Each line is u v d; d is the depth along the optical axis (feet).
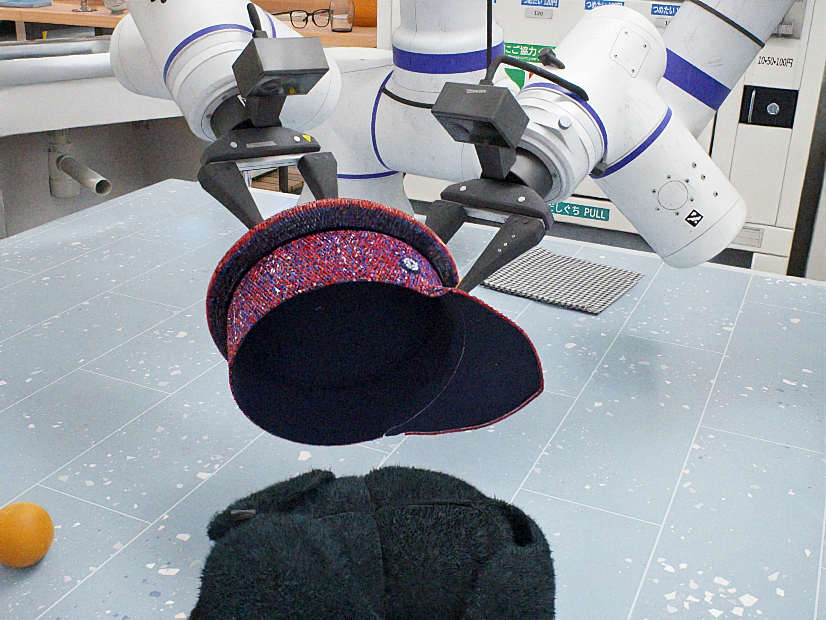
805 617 2.332
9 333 3.745
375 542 1.792
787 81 6.260
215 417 3.179
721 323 4.047
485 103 2.499
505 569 1.785
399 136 4.416
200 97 2.736
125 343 3.692
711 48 3.206
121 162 8.382
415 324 2.730
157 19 2.841
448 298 2.403
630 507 2.760
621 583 2.441
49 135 7.336
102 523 2.613
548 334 3.889
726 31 3.181
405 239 2.456
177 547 2.526
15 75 6.169
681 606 2.363
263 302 2.274
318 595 1.677
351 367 2.792
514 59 2.663
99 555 2.483
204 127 2.826
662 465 2.978
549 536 2.621
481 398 2.618
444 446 3.050
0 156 7.738
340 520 1.842
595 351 3.750
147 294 4.163
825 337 3.941
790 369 3.646
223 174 2.639
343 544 1.782
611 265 4.683
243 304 2.350
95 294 4.146
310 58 2.587
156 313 3.972
